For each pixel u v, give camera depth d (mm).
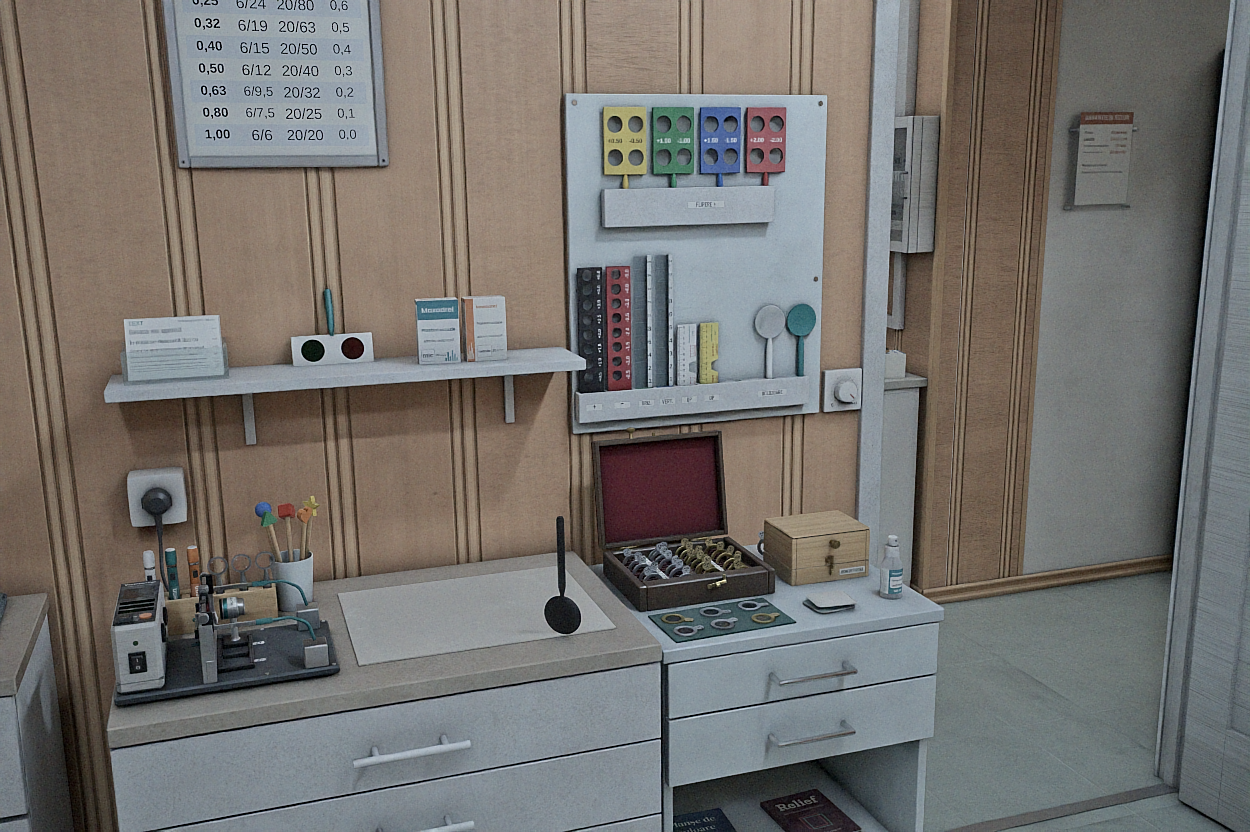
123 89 1783
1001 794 2871
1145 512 4328
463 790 1688
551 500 2150
